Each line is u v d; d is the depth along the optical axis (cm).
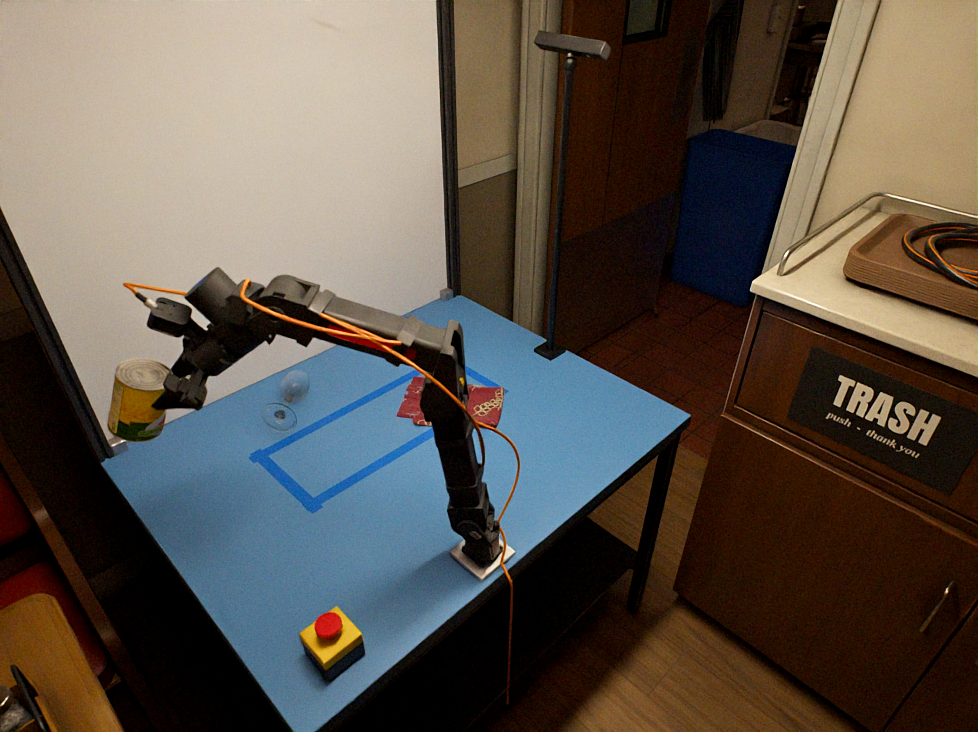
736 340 311.7
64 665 100.0
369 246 165.1
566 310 277.0
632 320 326.0
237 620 106.2
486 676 153.0
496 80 218.3
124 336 130.7
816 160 164.6
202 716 167.6
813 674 164.0
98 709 94.7
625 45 230.2
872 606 143.0
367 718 145.0
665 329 319.4
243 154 132.2
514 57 219.6
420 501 127.3
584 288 279.6
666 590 198.8
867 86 151.9
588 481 131.9
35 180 109.0
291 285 87.9
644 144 265.2
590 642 184.8
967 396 113.7
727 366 294.3
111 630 132.1
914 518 127.6
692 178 323.8
